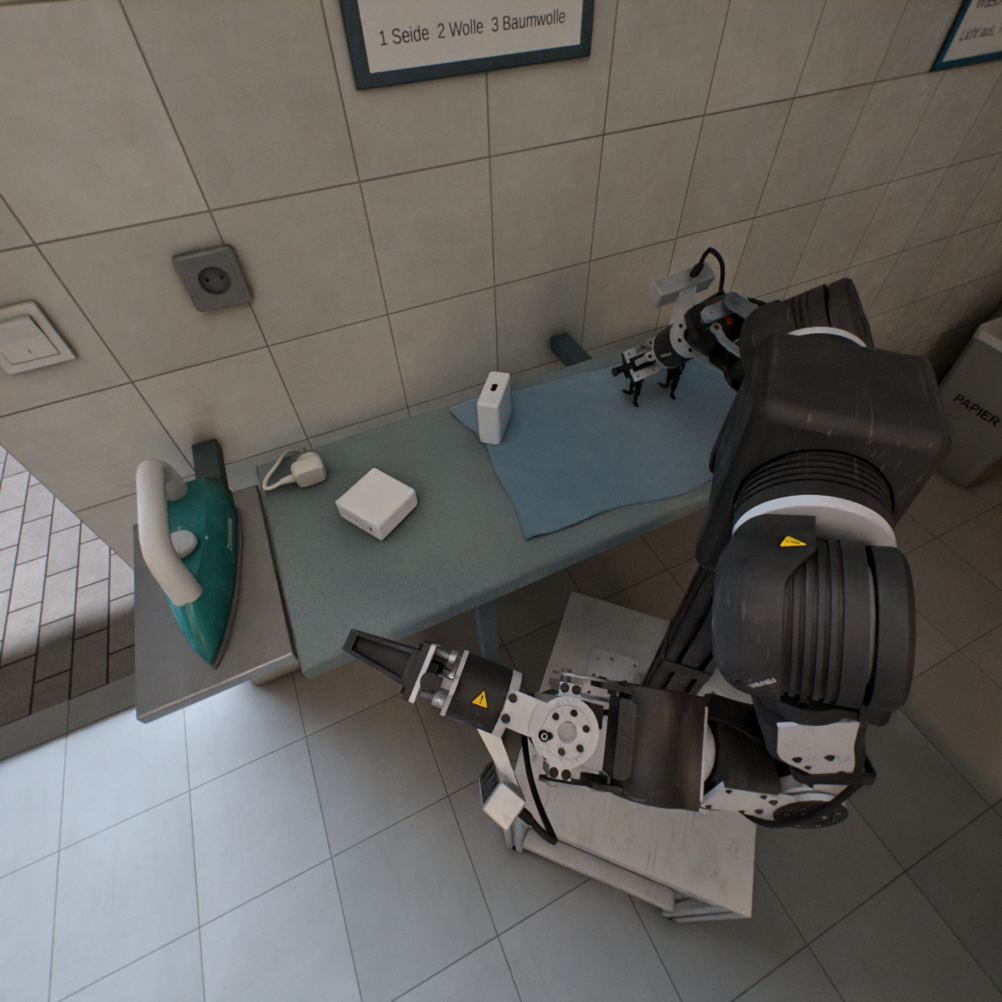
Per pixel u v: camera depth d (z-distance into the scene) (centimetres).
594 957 110.9
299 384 89.5
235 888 119.9
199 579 61.4
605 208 91.5
